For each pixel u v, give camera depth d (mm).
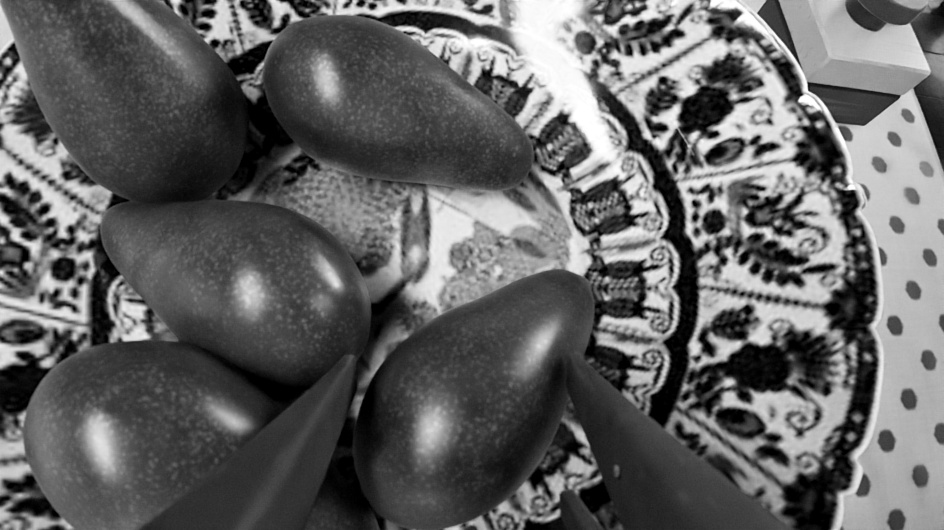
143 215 169
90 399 118
